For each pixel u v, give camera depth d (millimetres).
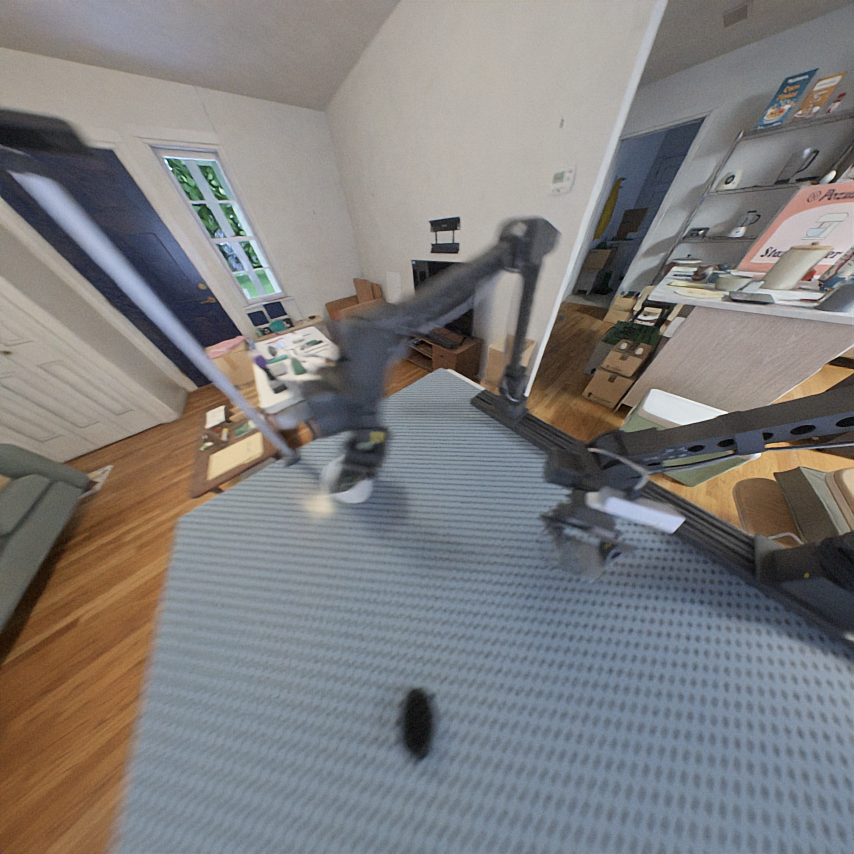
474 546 511
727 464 1123
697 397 1405
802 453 1424
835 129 1916
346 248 3190
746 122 2195
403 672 373
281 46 1549
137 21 1279
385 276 2995
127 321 2149
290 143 2340
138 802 301
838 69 1813
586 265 4333
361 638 409
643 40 780
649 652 368
